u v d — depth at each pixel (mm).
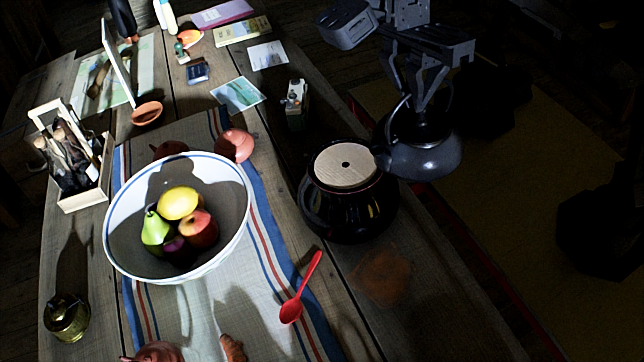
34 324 1446
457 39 363
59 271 723
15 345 1372
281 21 2973
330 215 656
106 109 1100
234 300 652
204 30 1352
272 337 601
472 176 809
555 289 614
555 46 2068
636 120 468
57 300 616
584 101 2008
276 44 1205
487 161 831
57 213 836
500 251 684
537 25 2139
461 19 2740
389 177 675
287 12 3076
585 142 833
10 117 1754
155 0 1333
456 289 619
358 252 691
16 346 1369
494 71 817
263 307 638
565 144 837
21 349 1360
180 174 796
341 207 644
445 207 790
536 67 2262
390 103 995
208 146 920
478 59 852
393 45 432
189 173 797
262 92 1039
